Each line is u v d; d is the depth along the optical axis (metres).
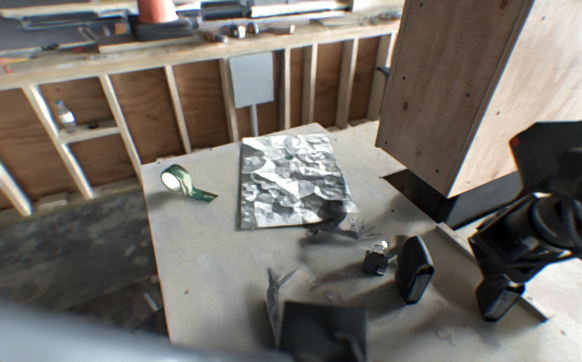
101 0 4.517
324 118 2.890
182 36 1.987
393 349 0.461
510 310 0.507
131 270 1.751
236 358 0.127
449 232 0.621
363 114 3.085
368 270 0.561
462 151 0.527
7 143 1.886
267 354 0.140
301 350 0.224
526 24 0.396
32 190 2.107
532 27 0.405
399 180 0.898
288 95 2.410
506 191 0.737
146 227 2.012
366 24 2.427
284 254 0.602
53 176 2.116
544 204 0.318
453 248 0.609
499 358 0.450
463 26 0.467
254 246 0.618
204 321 0.497
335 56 2.557
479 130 0.495
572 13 0.425
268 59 2.152
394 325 0.490
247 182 0.777
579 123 0.318
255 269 0.575
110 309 1.567
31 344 0.083
